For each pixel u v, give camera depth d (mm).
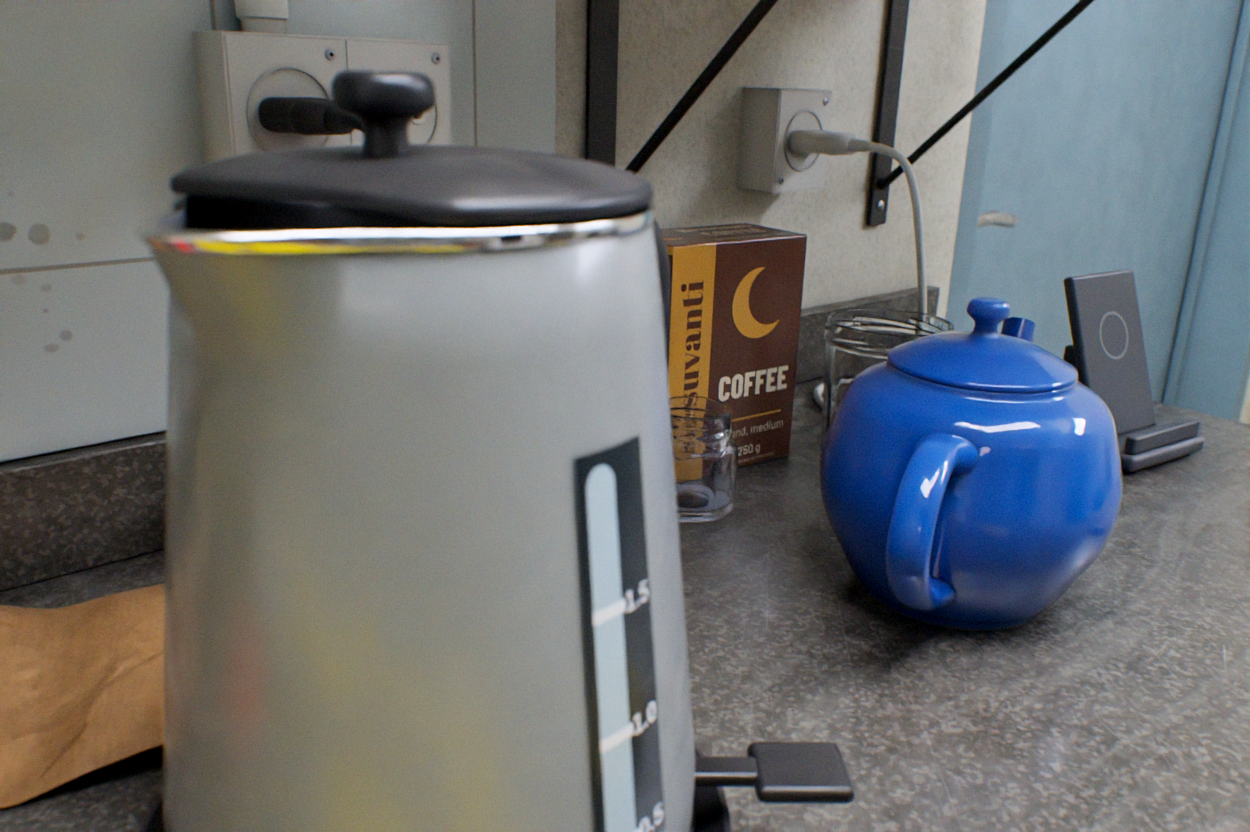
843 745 401
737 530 588
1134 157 1486
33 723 396
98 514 515
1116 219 1499
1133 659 468
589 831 256
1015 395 453
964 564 453
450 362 217
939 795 374
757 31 759
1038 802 372
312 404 216
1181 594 529
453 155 249
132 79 484
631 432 249
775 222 827
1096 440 454
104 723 377
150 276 512
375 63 524
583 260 229
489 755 238
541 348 224
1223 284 1703
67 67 465
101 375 509
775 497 636
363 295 211
